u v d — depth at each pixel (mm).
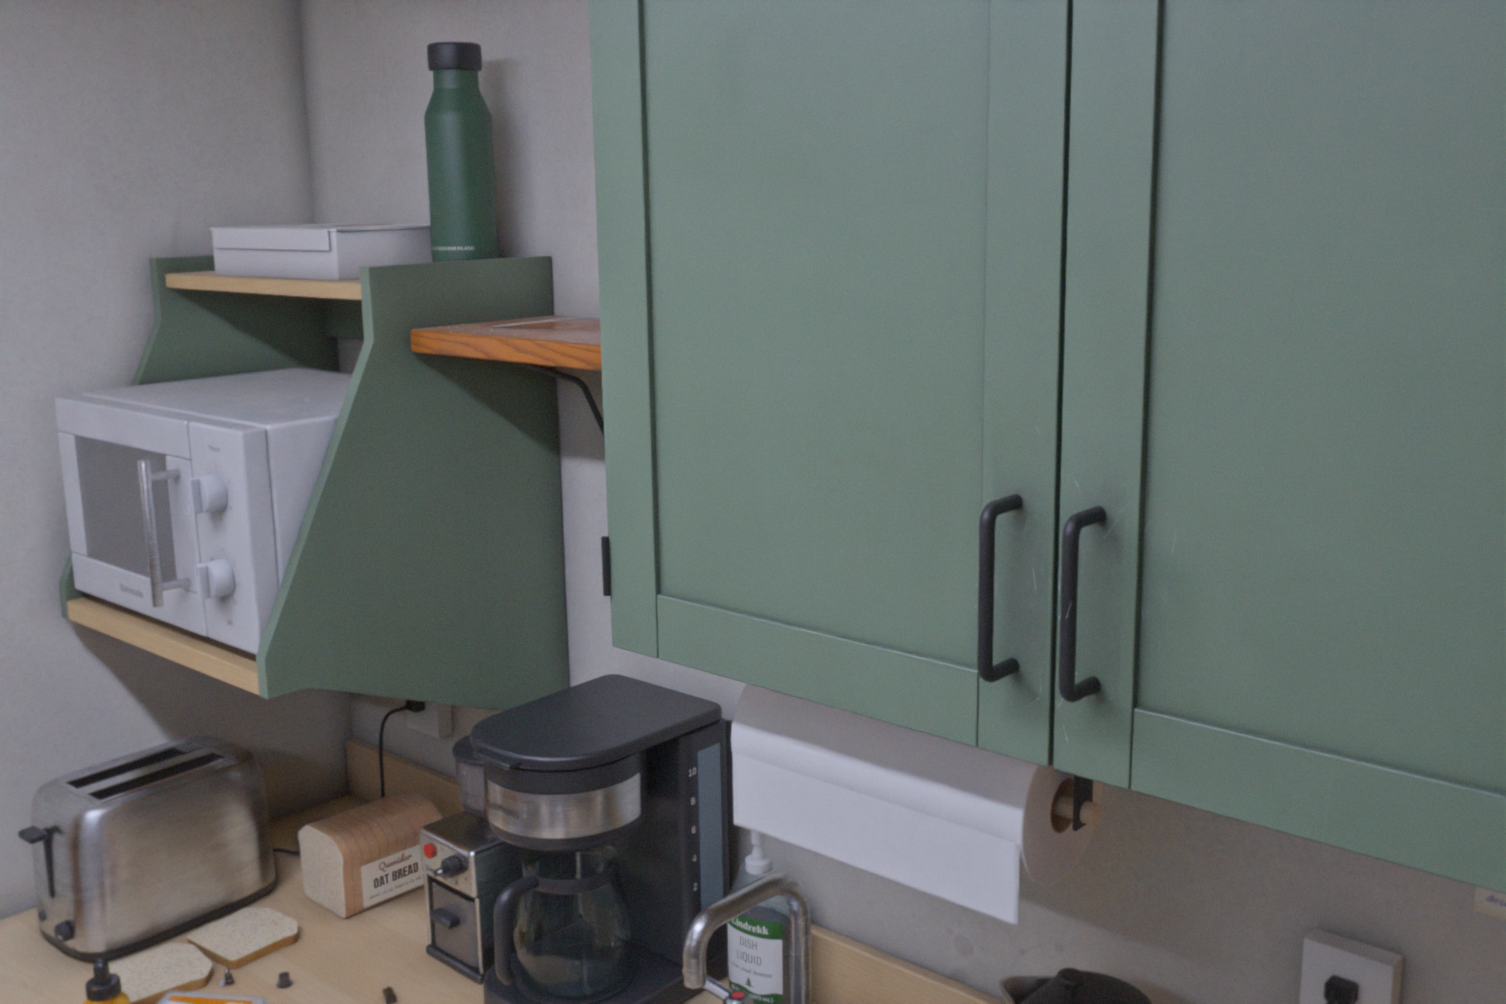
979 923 1506
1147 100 845
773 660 1114
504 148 1802
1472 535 772
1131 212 863
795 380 1063
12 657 1856
